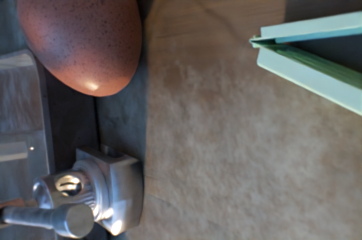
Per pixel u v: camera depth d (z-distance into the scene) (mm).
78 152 257
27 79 412
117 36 193
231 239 186
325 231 143
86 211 169
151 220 247
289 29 126
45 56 197
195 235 209
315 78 121
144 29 225
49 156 263
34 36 194
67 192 251
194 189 204
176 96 208
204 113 191
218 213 191
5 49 482
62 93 267
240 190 176
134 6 206
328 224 142
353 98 112
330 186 139
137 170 242
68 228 162
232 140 177
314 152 143
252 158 168
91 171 237
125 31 196
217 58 179
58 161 267
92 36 188
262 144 162
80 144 278
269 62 135
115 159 239
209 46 182
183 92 203
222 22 173
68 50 189
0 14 481
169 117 216
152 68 223
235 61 170
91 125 283
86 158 248
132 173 240
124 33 196
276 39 140
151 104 229
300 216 151
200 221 203
